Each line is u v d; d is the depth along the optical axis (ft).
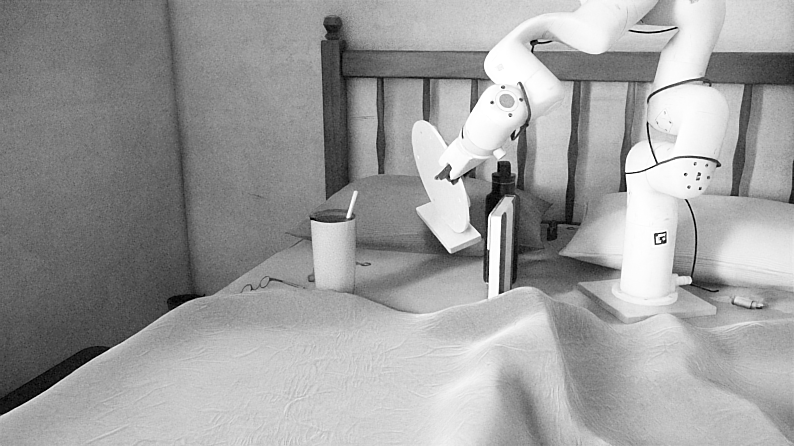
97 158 6.901
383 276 5.280
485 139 3.853
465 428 2.939
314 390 3.594
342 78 7.201
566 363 3.542
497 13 6.761
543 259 5.658
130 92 7.290
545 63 6.535
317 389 3.603
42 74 6.167
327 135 7.328
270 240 8.162
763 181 6.447
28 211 6.135
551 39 4.038
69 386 3.597
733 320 4.458
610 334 4.181
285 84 7.603
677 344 3.822
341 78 7.175
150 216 7.764
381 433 3.218
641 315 4.415
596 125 6.756
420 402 3.460
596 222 5.375
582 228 5.409
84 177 6.751
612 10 3.845
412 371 3.778
